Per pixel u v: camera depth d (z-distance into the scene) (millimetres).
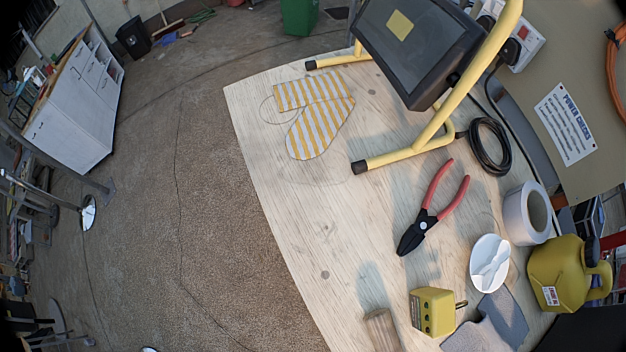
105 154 1145
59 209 1026
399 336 238
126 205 1116
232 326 939
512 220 270
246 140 324
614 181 128
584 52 115
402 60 225
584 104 167
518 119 383
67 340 450
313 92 354
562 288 169
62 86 565
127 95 1451
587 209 965
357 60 385
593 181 187
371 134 334
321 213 291
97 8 879
